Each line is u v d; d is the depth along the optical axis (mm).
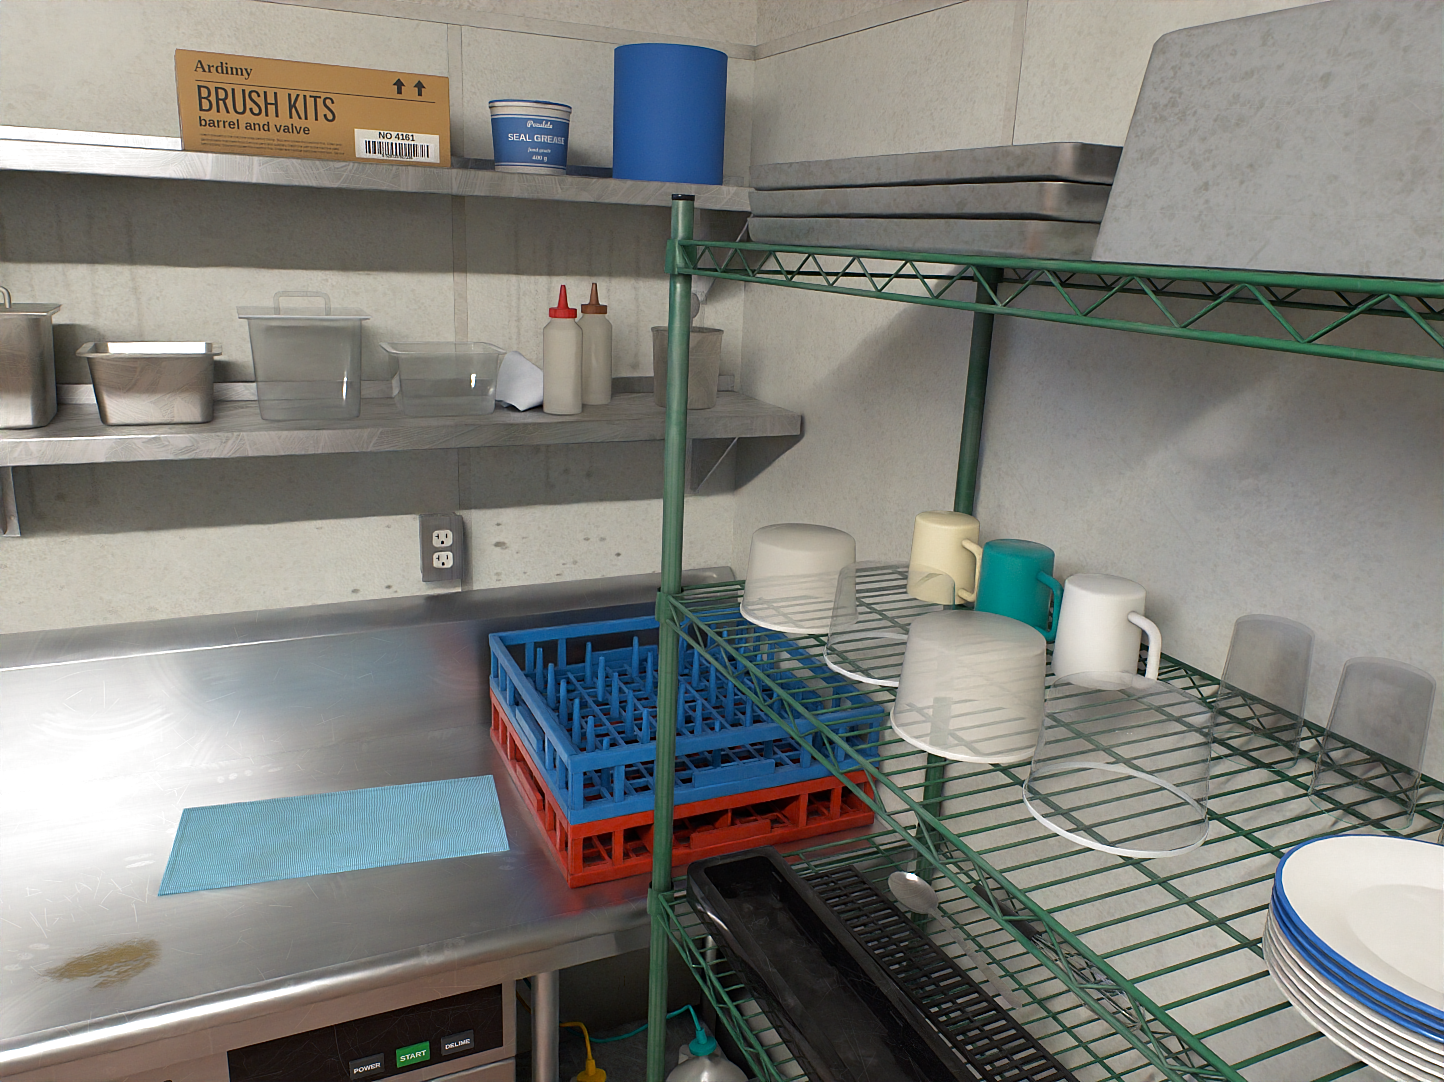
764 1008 1149
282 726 1824
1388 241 490
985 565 1156
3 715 1642
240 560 1774
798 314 1834
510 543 1961
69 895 1431
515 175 1521
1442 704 889
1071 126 1222
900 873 1392
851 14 1616
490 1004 1443
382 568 1875
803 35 1744
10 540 1629
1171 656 1147
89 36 1505
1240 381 1043
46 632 1671
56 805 1644
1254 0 998
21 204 1524
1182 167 596
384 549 1868
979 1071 1083
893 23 1520
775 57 1840
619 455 2003
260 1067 1328
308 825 1616
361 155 1463
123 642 1701
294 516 1791
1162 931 1188
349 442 1525
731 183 1940
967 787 1496
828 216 972
